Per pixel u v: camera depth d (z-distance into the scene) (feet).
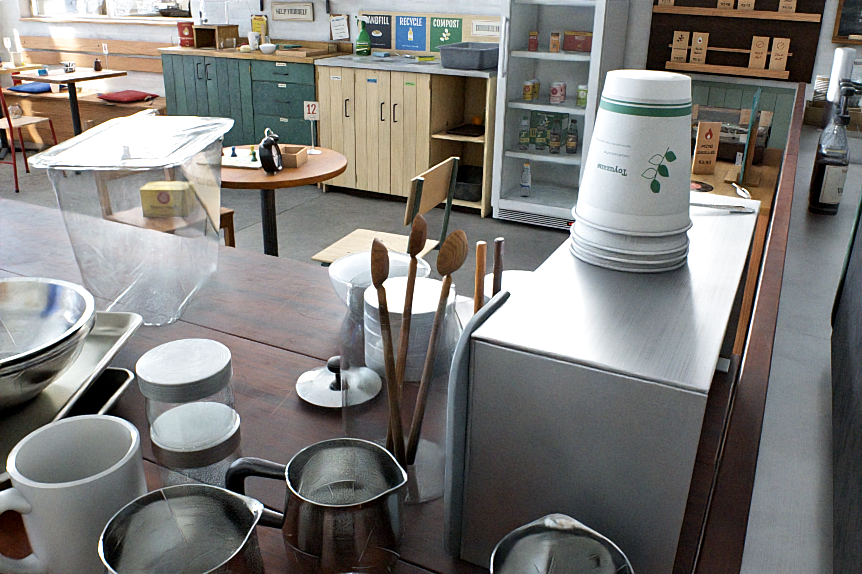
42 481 1.634
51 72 18.509
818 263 4.990
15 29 22.808
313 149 10.245
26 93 21.490
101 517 1.501
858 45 13.047
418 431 1.948
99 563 1.535
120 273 3.276
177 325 2.804
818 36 13.252
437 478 1.980
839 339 3.288
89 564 1.525
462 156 17.303
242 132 18.016
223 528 1.527
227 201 16.515
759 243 8.170
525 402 1.473
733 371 2.553
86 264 3.370
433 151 15.857
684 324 1.535
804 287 4.583
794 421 3.158
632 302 1.635
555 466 1.493
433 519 1.828
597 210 1.808
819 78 9.962
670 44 14.438
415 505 1.876
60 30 21.917
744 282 2.540
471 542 1.666
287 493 1.591
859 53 13.082
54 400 2.150
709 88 14.449
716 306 1.623
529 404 1.470
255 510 1.431
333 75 16.103
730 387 2.451
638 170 1.731
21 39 22.709
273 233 10.094
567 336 1.473
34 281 2.364
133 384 2.394
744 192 8.470
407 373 2.442
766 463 2.876
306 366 2.533
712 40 14.091
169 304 2.980
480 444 1.560
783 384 3.454
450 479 1.552
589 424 1.424
